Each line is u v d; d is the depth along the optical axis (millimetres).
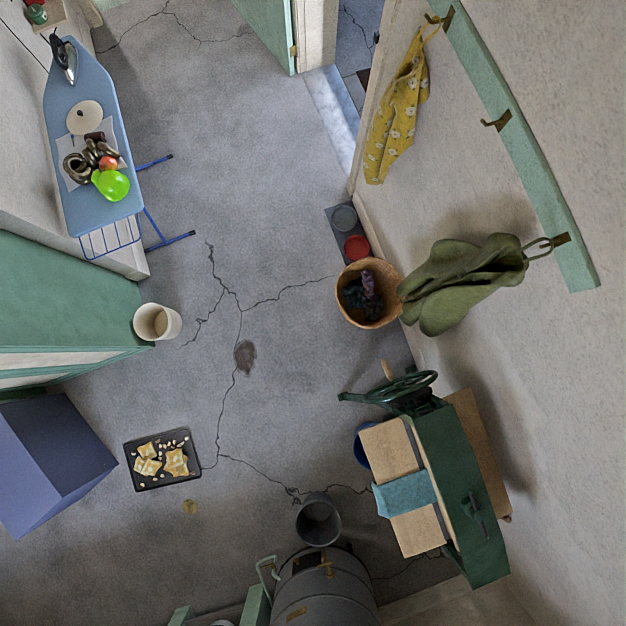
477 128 867
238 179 2413
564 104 592
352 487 2190
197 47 2540
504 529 1660
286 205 2393
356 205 2332
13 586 2085
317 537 1992
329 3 1994
